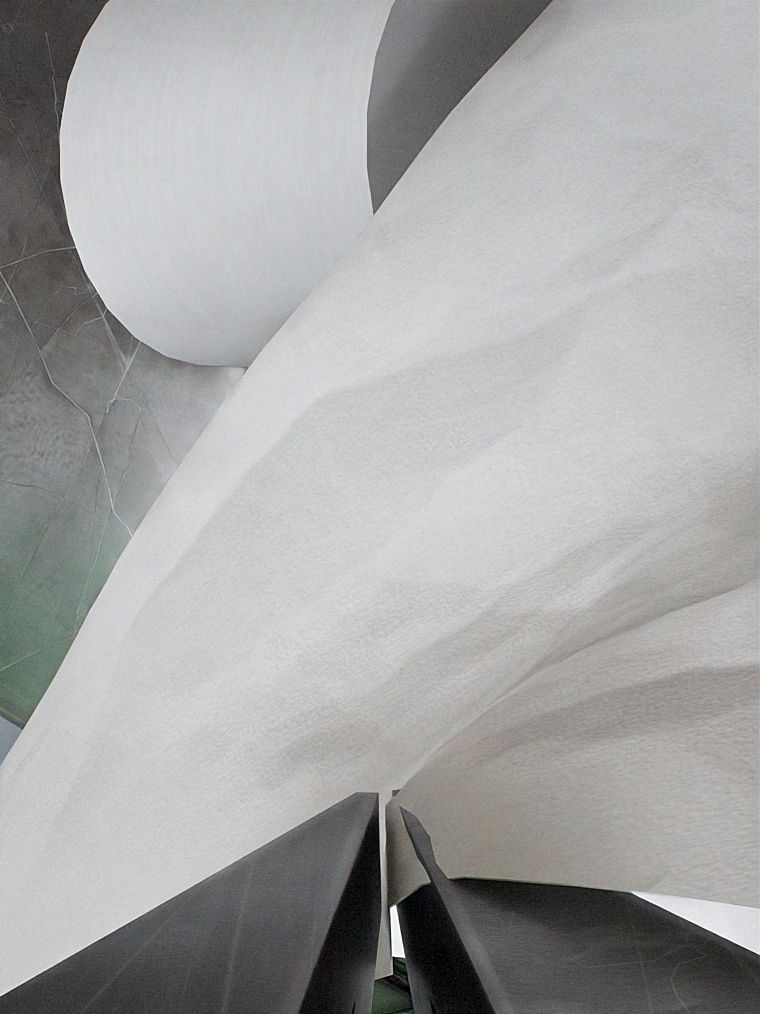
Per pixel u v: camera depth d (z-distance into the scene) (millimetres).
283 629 205
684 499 180
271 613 208
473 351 205
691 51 206
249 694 204
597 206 203
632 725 129
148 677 217
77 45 362
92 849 209
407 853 132
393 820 138
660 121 204
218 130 258
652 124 204
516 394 200
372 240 221
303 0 253
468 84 255
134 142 268
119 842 206
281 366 220
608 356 196
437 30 249
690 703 128
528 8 262
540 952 108
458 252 210
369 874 138
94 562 368
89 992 104
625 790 120
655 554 172
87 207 277
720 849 109
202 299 275
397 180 248
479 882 120
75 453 369
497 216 209
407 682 187
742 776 116
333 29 247
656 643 142
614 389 194
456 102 254
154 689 215
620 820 117
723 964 103
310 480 211
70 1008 102
